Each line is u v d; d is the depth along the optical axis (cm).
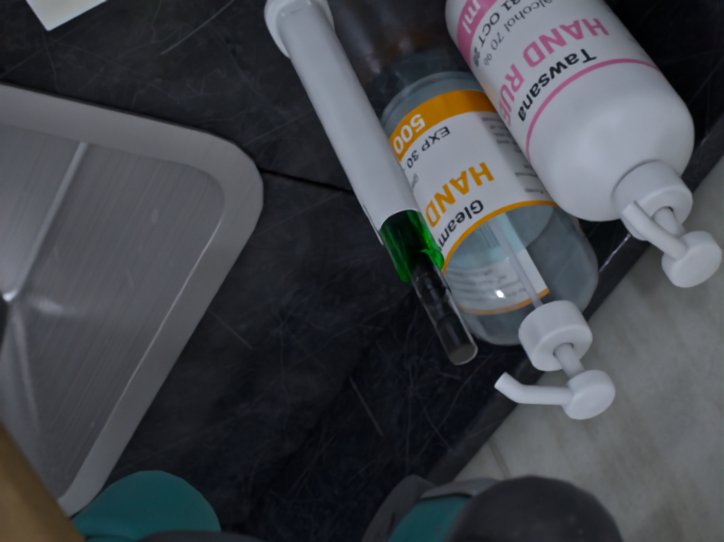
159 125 58.2
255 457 80.4
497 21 54.4
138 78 56.4
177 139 59.1
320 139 62.6
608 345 61.8
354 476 74.9
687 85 57.0
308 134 62.1
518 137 53.1
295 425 79.3
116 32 54.2
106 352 73.7
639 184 48.4
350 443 75.9
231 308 69.5
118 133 57.7
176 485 23.8
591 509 15.2
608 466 60.4
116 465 76.5
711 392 55.6
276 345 73.0
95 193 77.7
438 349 70.0
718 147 56.3
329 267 69.6
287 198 64.8
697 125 56.1
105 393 73.2
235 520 85.1
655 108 48.9
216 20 55.5
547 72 51.1
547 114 50.5
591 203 50.9
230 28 56.0
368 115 49.8
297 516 79.6
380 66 60.4
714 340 56.0
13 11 51.7
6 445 12.0
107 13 53.4
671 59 58.1
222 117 59.6
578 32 51.7
